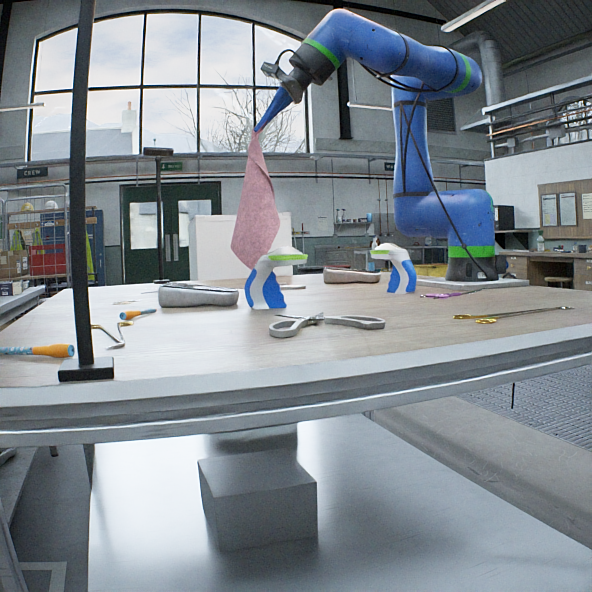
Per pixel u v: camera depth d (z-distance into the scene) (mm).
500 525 1269
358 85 10850
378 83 10997
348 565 1161
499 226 6155
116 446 1984
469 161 11886
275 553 1231
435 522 1338
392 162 11228
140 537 1289
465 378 660
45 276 3387
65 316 1041
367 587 1060
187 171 9862
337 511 1455
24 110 8696
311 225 10741
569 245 5355
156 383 515
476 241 1366
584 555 1037
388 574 1107
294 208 10601
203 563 1177
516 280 1373
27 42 8540
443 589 1017
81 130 499
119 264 9583
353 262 10441
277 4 10127
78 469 2263
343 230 10971
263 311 1033
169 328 845
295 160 10532
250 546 1260
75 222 505
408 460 1802
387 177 11213
